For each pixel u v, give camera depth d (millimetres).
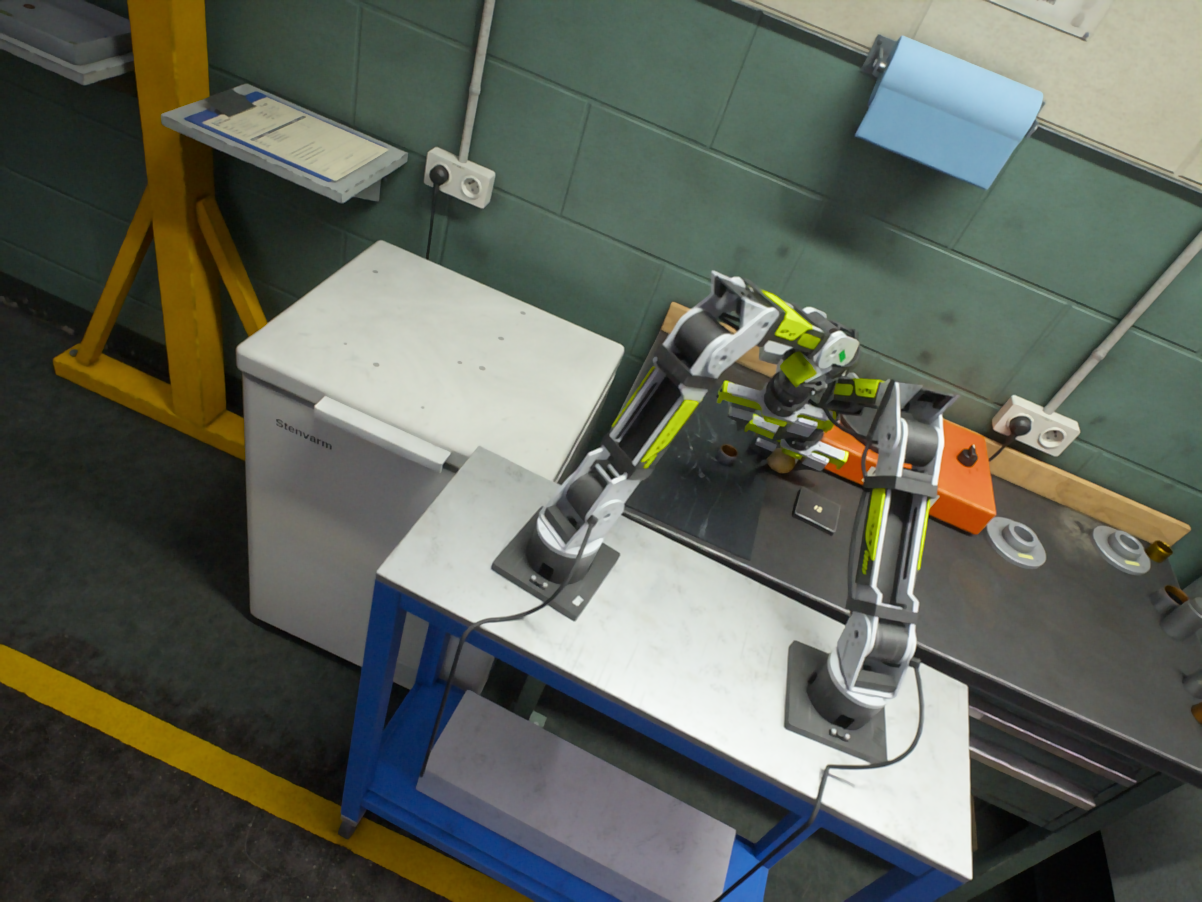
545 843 1443
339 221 1851
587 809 1472
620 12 1397
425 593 1022
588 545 1049
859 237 1503
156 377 2376
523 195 1666
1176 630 1450
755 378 1694
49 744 1586
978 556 1472
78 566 1874
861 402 1114
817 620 1184
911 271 1511
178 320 1978
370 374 1371
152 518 2025
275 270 2002
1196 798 1456
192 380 2101
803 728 1019
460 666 1713
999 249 1438
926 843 968
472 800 1448
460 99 1583
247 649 1846
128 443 2172
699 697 1026
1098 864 1918
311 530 1581
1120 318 1445
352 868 1580
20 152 2029
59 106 1902
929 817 995
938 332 1566
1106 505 1649
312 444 1420
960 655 1272
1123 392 1524
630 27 1407
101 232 2110
